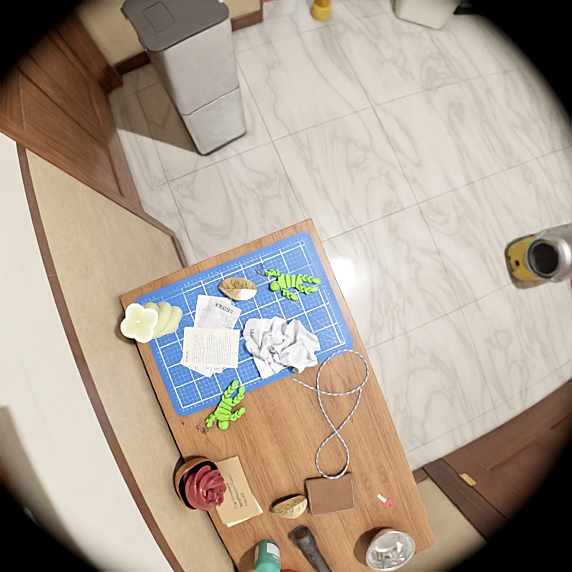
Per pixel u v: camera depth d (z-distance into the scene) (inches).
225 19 32.65
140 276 35.19
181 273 27.25
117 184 51.32
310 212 60.40
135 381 25.10
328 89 61.94
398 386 58.52
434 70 62.45
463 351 58.95
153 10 32.42
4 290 14.83
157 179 60.65
